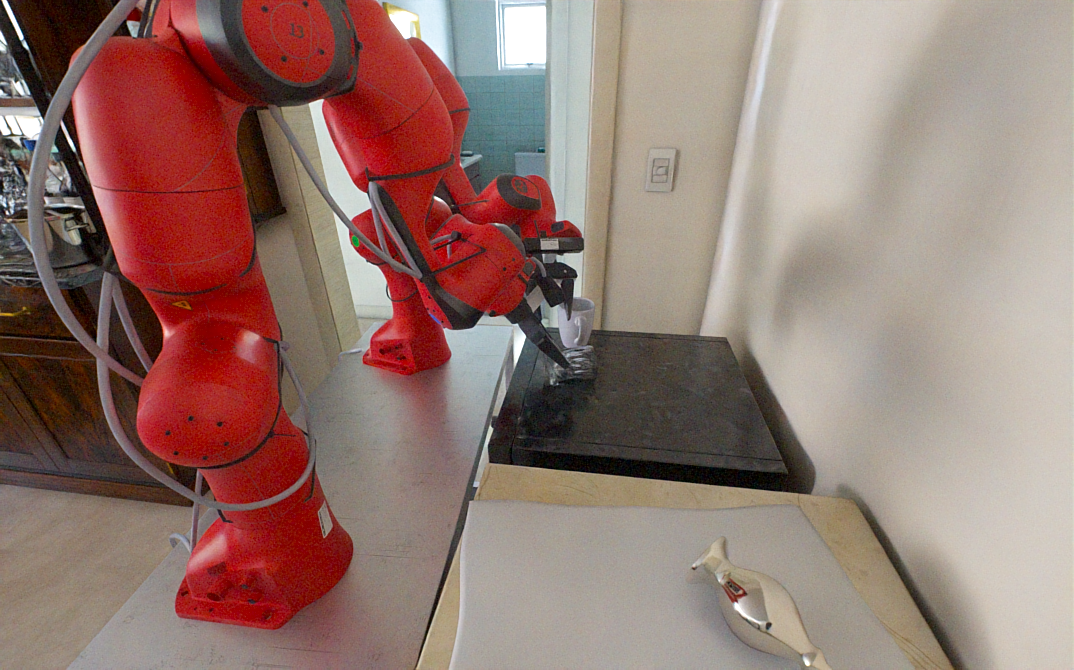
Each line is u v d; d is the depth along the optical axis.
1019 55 0.405
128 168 0.358
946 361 0.467
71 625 1.358
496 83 4.659
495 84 4.664
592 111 1.309
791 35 0.938
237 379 0.422
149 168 0.362
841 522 0.557
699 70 1.234
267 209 1.532
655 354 1.034
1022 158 0.396
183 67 0.365
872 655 0.425
